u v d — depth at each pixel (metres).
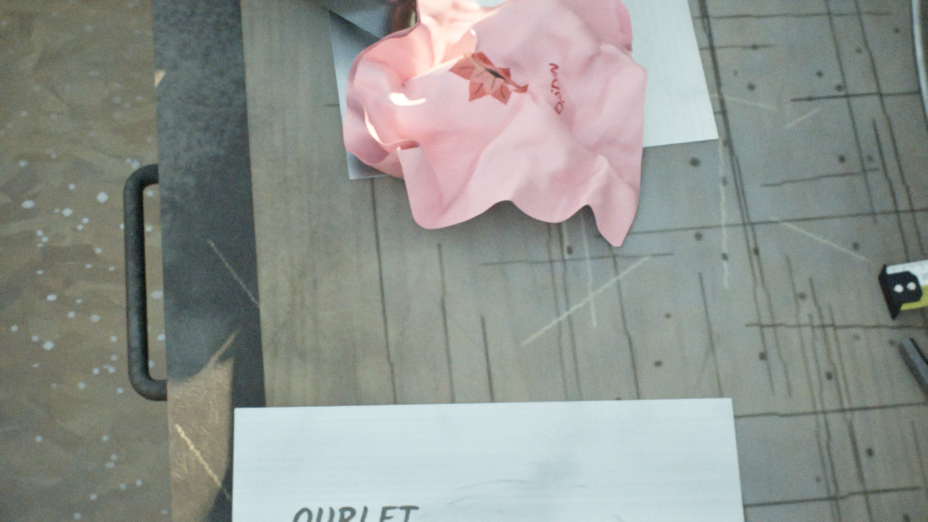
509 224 1.078
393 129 1.079
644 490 1.008
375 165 1.055
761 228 1.078
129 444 1.923
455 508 1.003
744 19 1.140
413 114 1.070
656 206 1.084
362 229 1.076
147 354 1.154
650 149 1.100
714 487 1.010
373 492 1.007
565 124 1.067
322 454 1.016
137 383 1.143
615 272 1.065
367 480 1.009
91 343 1.972
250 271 1.063
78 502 1.896
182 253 1.068
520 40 1.091
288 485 1.008
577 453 1.017
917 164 1.098
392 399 1.031
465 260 1.068
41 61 2.121
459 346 1.045
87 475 1.908
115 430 1.930
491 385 1.035
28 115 2.090
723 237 1.076
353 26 1.135
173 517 1.000
